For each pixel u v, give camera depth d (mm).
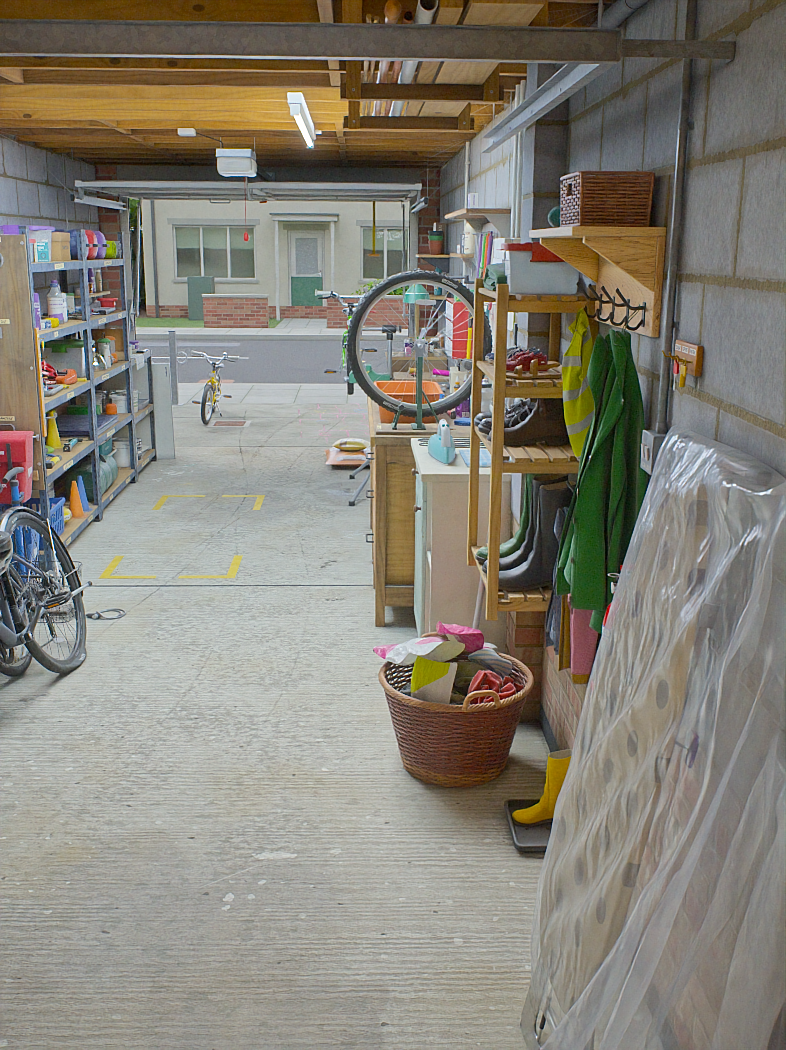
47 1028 2324
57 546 4547
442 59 1826
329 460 8172
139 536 6276
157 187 7324
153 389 8363
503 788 3386
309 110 4948
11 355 5258
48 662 4089
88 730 3763
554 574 3035
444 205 8001
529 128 3433
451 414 5056
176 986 2463
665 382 2229
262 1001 2417
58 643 4581
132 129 6062
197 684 4168
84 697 4037
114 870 2920
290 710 3942
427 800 3309
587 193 2507
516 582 3145
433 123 3853
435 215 8462
